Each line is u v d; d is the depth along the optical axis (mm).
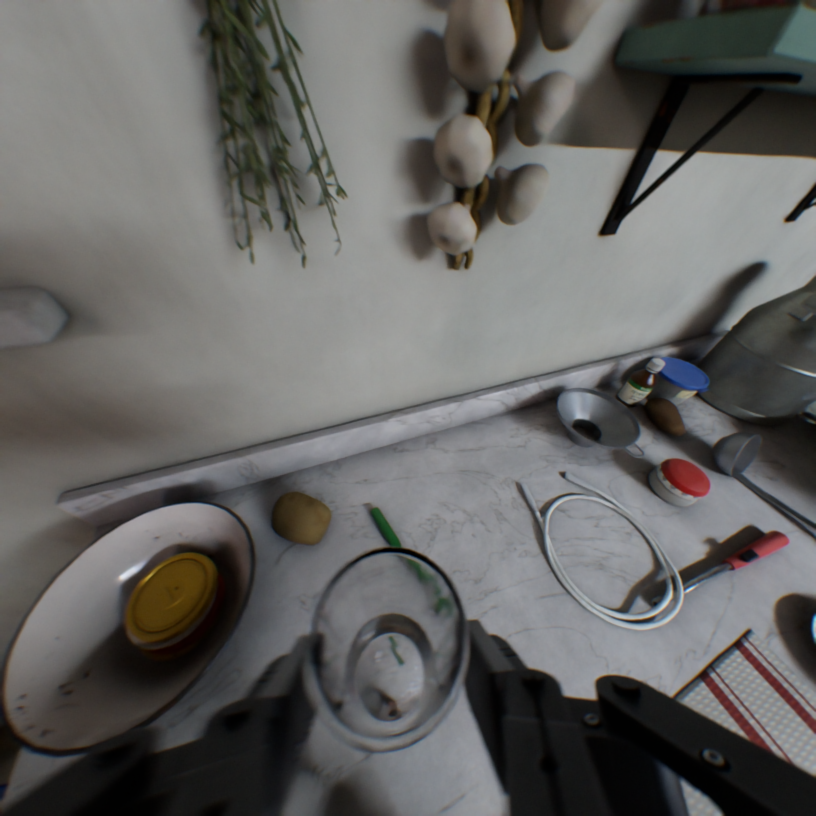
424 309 383
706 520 470
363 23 203
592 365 626
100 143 197
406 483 483
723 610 384
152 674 306
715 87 324
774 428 626
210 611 332
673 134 344
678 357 739
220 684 308
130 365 298
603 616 366
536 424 592
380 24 206
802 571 425
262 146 226
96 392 304
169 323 285
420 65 227
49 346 263
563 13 196
